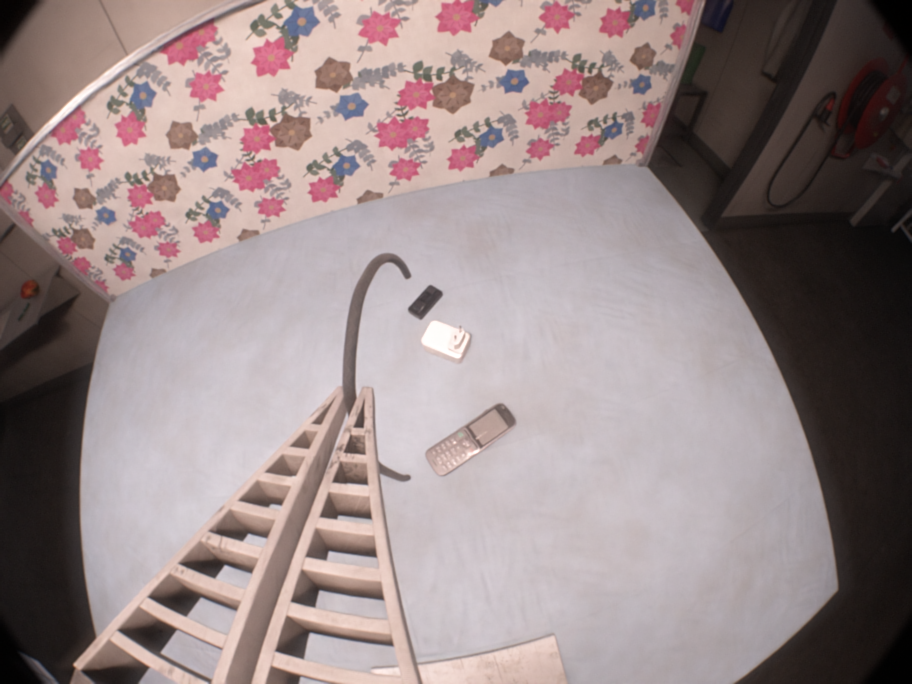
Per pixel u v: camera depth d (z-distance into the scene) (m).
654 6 0.424
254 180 0.653
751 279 1.557
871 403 1.114
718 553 0.417
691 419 0.535
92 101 0.307
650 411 0.549
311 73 0.485
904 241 1.817
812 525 0.394
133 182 0.508
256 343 0.649
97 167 0.425
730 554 0.412
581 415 0.556
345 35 0.438
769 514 0.429
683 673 0.320
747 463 0.482
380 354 0.625
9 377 1.098
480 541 0.475
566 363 0.600
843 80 0.628
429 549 0.472
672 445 0.518
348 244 0.752
